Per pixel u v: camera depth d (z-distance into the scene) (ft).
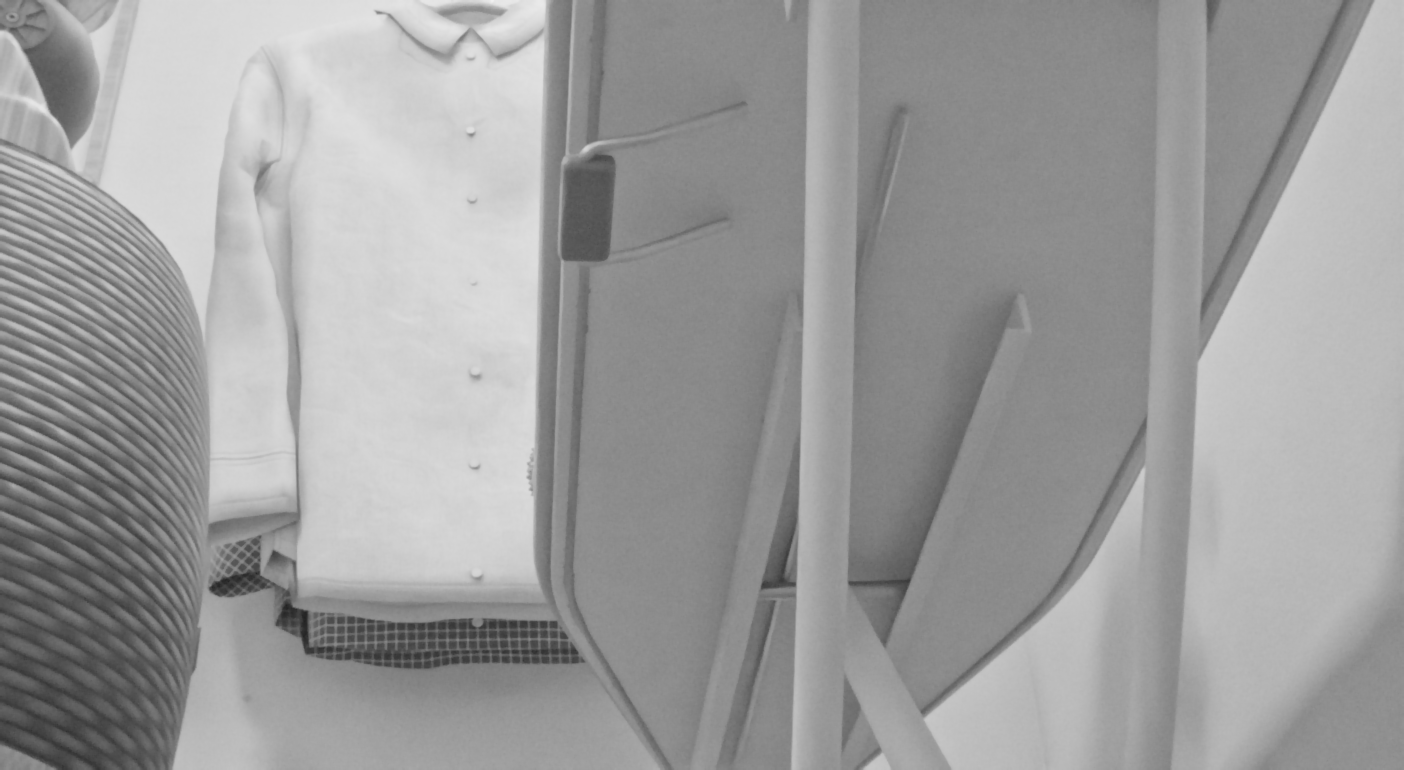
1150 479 2.429
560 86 2.599
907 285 2.991
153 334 2.852
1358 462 3.289
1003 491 3.560
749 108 2.623
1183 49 2.345
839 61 2.304
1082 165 2.759
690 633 3.998
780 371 3.094
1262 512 3.752
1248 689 3.797
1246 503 3.842
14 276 2.629
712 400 3.242
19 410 2.514
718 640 4.007
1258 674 3.745
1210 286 3.031
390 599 4.798
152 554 2.669
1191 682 4.145
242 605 5.459
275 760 5.161
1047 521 3.671
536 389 3.276
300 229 5.515
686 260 2.908
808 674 2.400
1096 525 3.690
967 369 3.202
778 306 3.022
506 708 5.327
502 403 5.286
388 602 4.931
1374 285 3.223
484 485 5.081
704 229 2.783
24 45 3.377
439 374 5.290
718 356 3.131
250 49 6.903
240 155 5.663
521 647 5.076
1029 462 3.475
